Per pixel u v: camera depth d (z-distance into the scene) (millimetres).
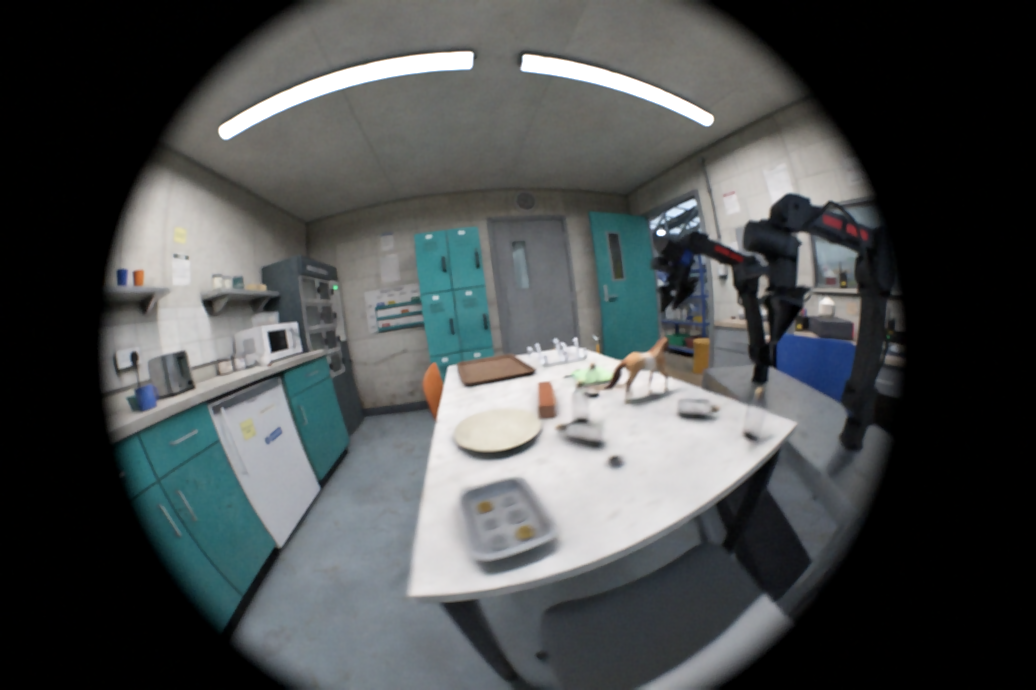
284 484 916
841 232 152
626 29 491
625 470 351
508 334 2758
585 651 213
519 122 1358
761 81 444
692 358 3119
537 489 349
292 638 311
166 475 279
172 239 564
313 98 700
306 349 1645
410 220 2393
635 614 260
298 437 1178
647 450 388
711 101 815
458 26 529
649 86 843
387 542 914
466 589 189
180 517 268
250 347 1157
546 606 582
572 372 886
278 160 1042
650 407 547
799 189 743
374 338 2515
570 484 348
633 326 2677
